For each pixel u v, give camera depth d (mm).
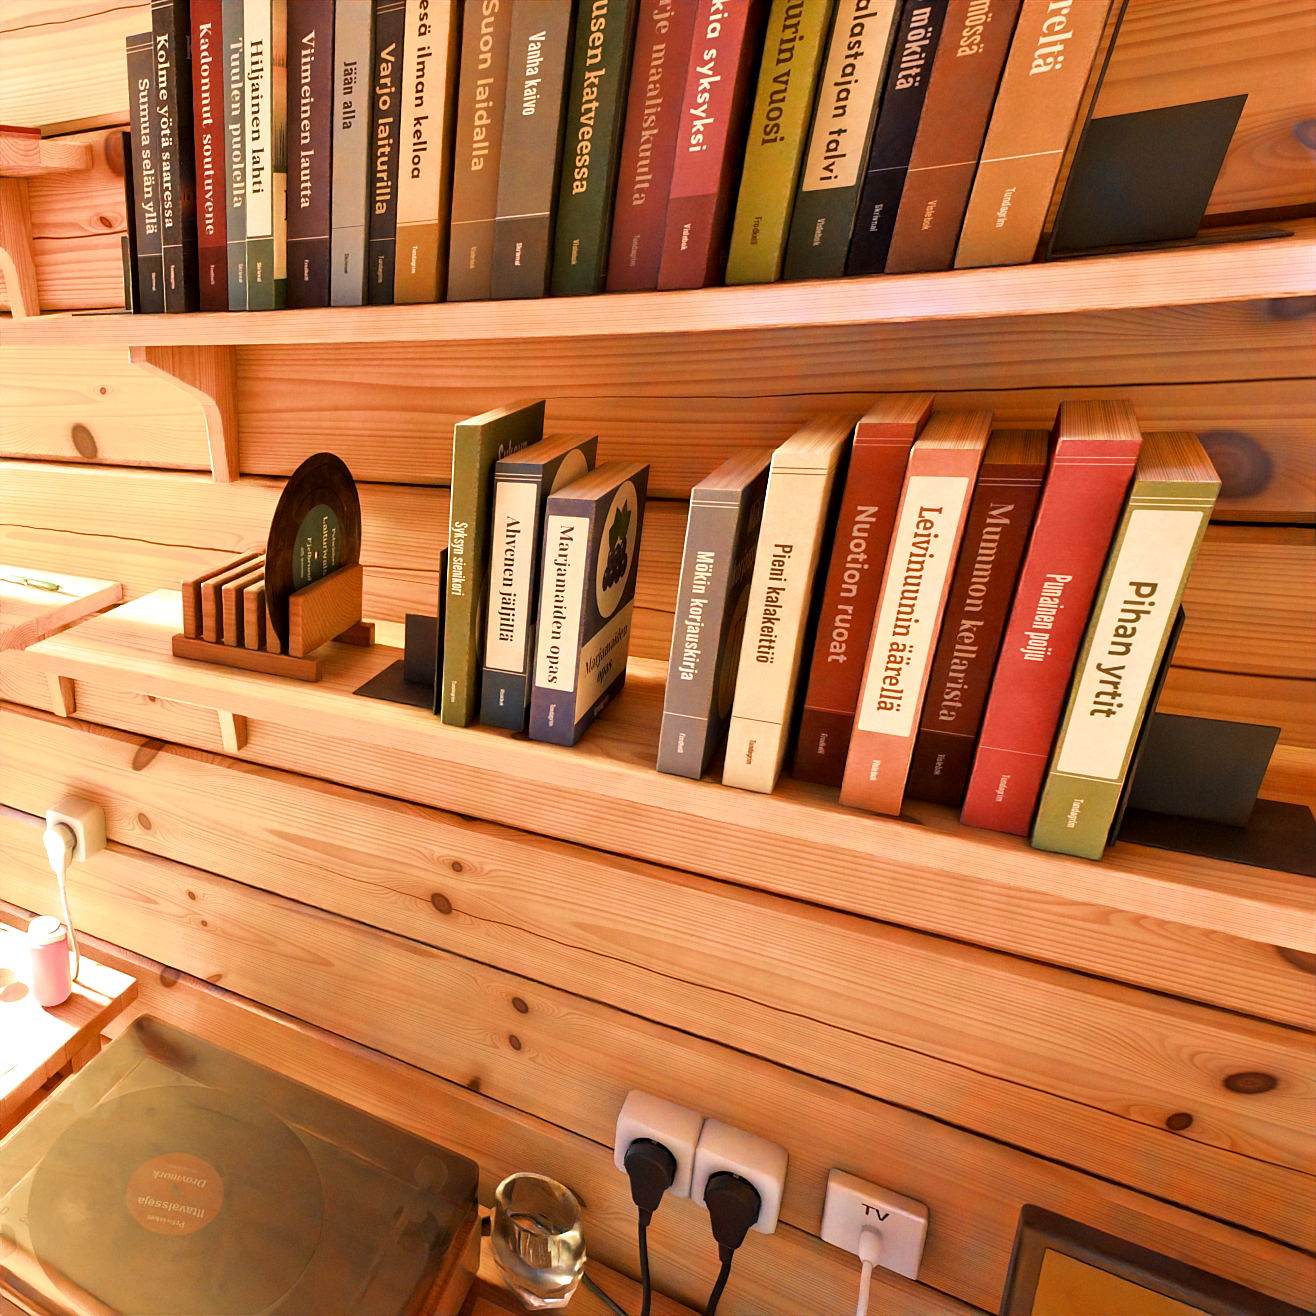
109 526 1223
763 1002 956
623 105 636
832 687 671
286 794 1194
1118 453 555
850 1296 1002
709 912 957
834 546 647
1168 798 639
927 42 563
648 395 853
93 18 1035
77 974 1406
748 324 604
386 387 975
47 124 1102
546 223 654
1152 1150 833
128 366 1136
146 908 1394
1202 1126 812
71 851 1371
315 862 1201
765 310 597
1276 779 679
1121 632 566
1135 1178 846
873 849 652
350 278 753
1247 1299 677
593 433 884
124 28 1019
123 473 1190
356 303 756
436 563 1000
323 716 852
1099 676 576
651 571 892
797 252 613
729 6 572
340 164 733
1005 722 613
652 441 861
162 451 1145
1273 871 591
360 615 982
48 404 1219
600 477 761
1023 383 729
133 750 1315
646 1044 1034
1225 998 779
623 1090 1065
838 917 903
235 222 788
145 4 999
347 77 714
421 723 814
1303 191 647
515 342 898
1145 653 564
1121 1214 859
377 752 1105
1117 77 670
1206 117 554
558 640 741
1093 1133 850
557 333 661
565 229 658
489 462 747
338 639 996
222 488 1114
